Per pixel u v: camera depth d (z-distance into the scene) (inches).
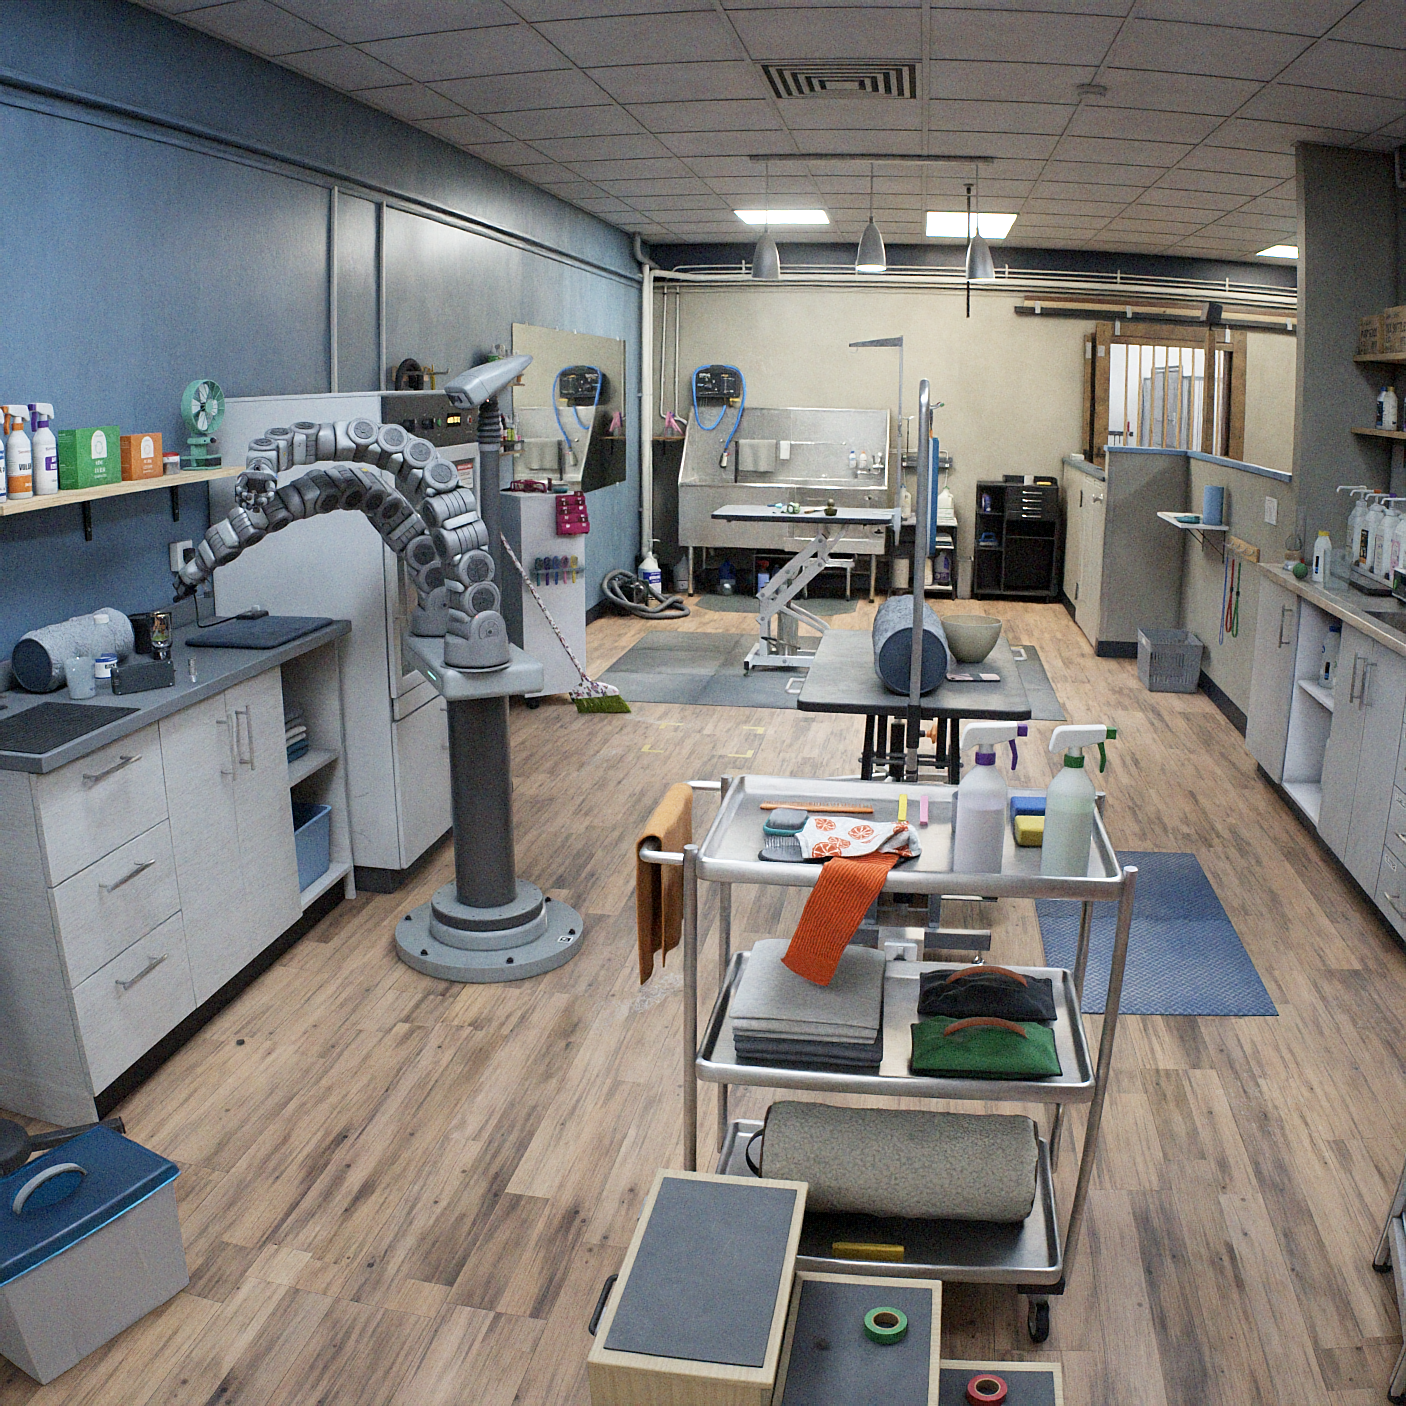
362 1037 115.73
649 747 215.36
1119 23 128.87
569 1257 84.58
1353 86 140.12
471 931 131.59
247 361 149.77
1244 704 222.30
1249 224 272.92
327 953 133.69
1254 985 123.58
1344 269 180.79
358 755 146.91
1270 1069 107.15
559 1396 70.10
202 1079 105.79
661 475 390.70
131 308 123.49
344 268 174.53
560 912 142.21
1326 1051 109.31
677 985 128.59
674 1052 114.88
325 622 137.64
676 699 246.87
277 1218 86.66
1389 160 174.95
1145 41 134.92
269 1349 71.98
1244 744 215.97
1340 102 149.44
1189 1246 82.82
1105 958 132.14
